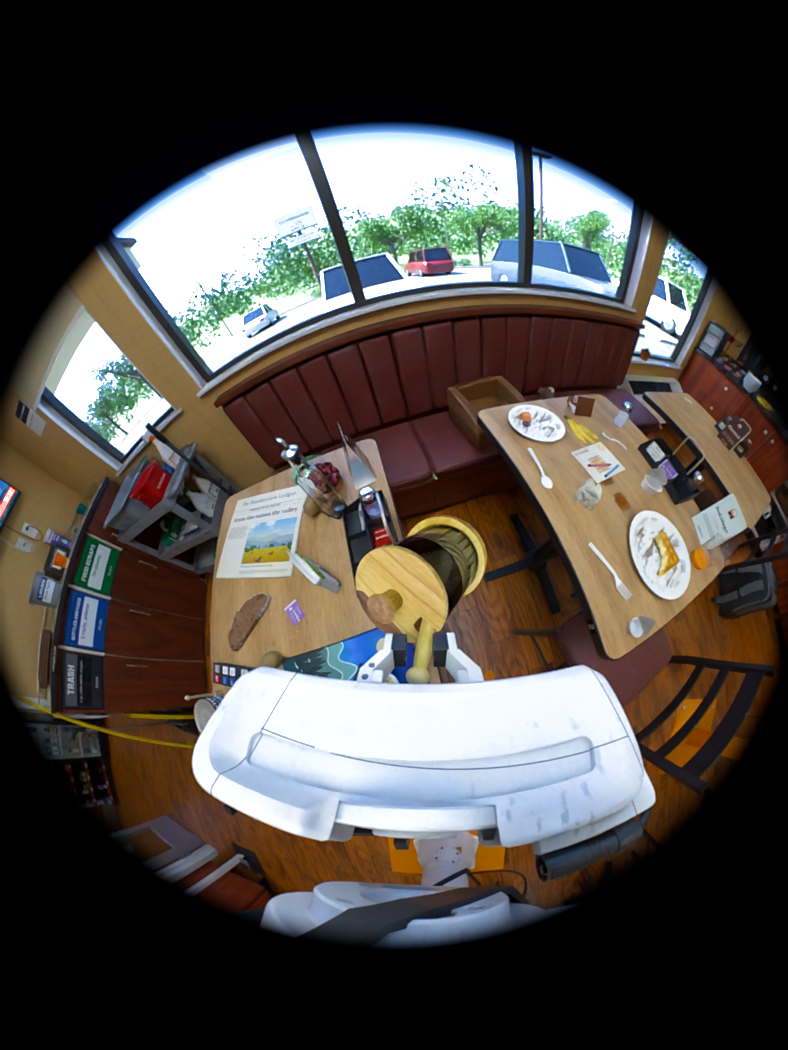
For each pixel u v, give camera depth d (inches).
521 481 19.46
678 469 13.76
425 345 30.34
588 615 13.29
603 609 12.73
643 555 13.08
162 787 27.53
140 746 35.51
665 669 23.47
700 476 10.33
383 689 3.63
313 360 29.10
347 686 3.71
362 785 2.03
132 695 23.26
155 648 34.39
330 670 15.50
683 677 20.37
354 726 2.91
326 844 21.96
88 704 12.86
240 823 24.17
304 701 3.34
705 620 22.48
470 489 44.26
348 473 23.72
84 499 30.07
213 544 55.17
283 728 2.77
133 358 16.45
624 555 13.73
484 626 39.67
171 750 35.34
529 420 21.53
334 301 98.67
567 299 22.26
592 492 15.17
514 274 127.65
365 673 4.31
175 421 30.40
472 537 8.96
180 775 30.96
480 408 34.61
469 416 31.58
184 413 30.04
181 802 25.48
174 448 23.94
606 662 17.58
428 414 44.04
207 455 40.45
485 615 40.45
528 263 18.54
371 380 34.28
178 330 18.89
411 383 35.88
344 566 19.11
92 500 26.03
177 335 19.01
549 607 37.85
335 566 19.30
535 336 28.41
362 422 41.17
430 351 31.05
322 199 9.03
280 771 2.10
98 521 26.77
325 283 100.89
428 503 45.74
